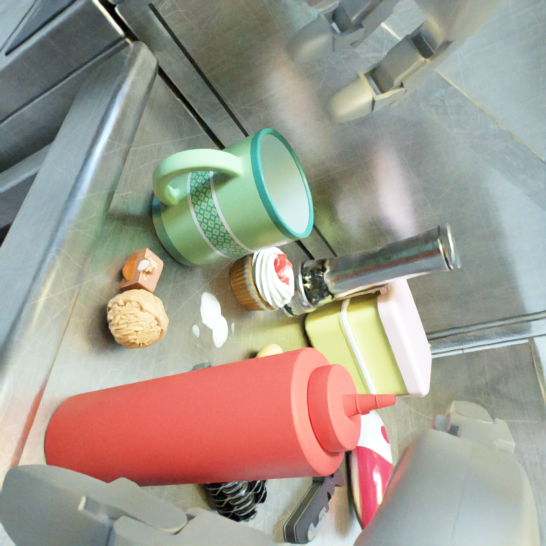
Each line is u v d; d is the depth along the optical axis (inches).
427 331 32.07
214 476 8.30
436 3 11.27
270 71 17.12
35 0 21.95
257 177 12.85
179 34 16.21
